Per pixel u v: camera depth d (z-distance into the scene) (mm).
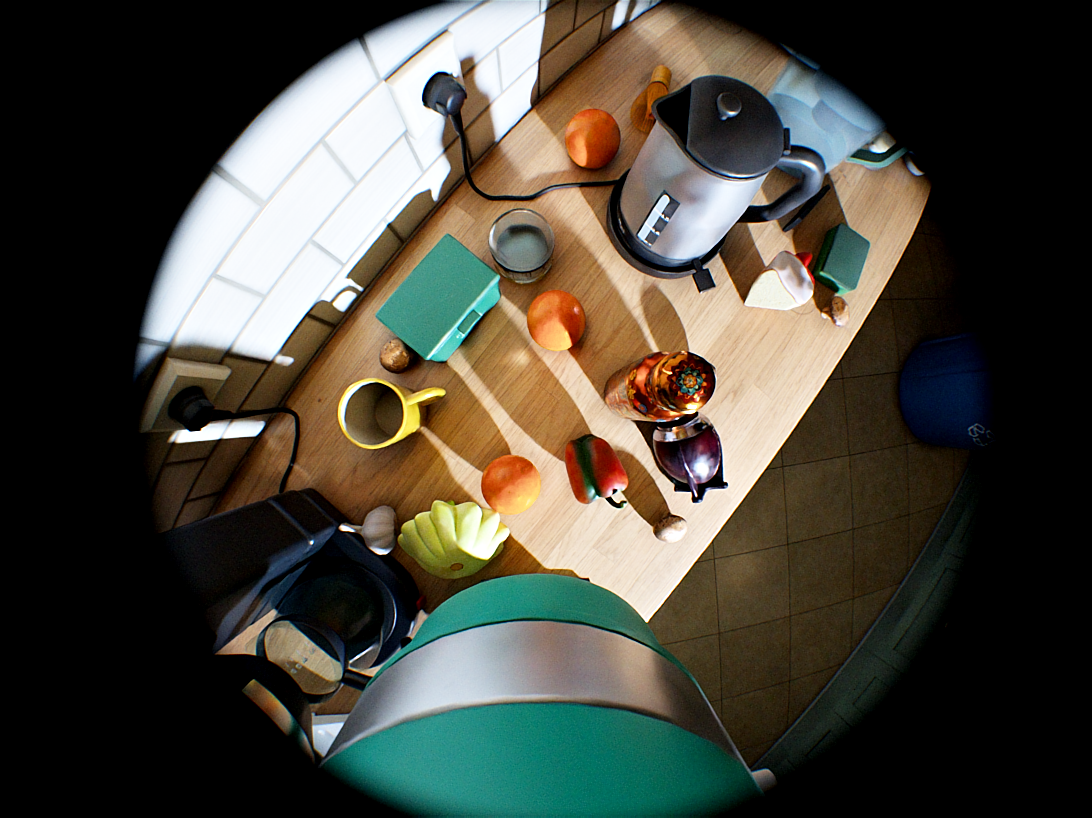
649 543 545
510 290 526
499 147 522
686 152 331
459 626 65
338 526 478
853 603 1540
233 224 267
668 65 539
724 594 1492
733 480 553
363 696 58
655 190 397
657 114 329
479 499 527
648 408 375
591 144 466
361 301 512
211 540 299
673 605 1477
